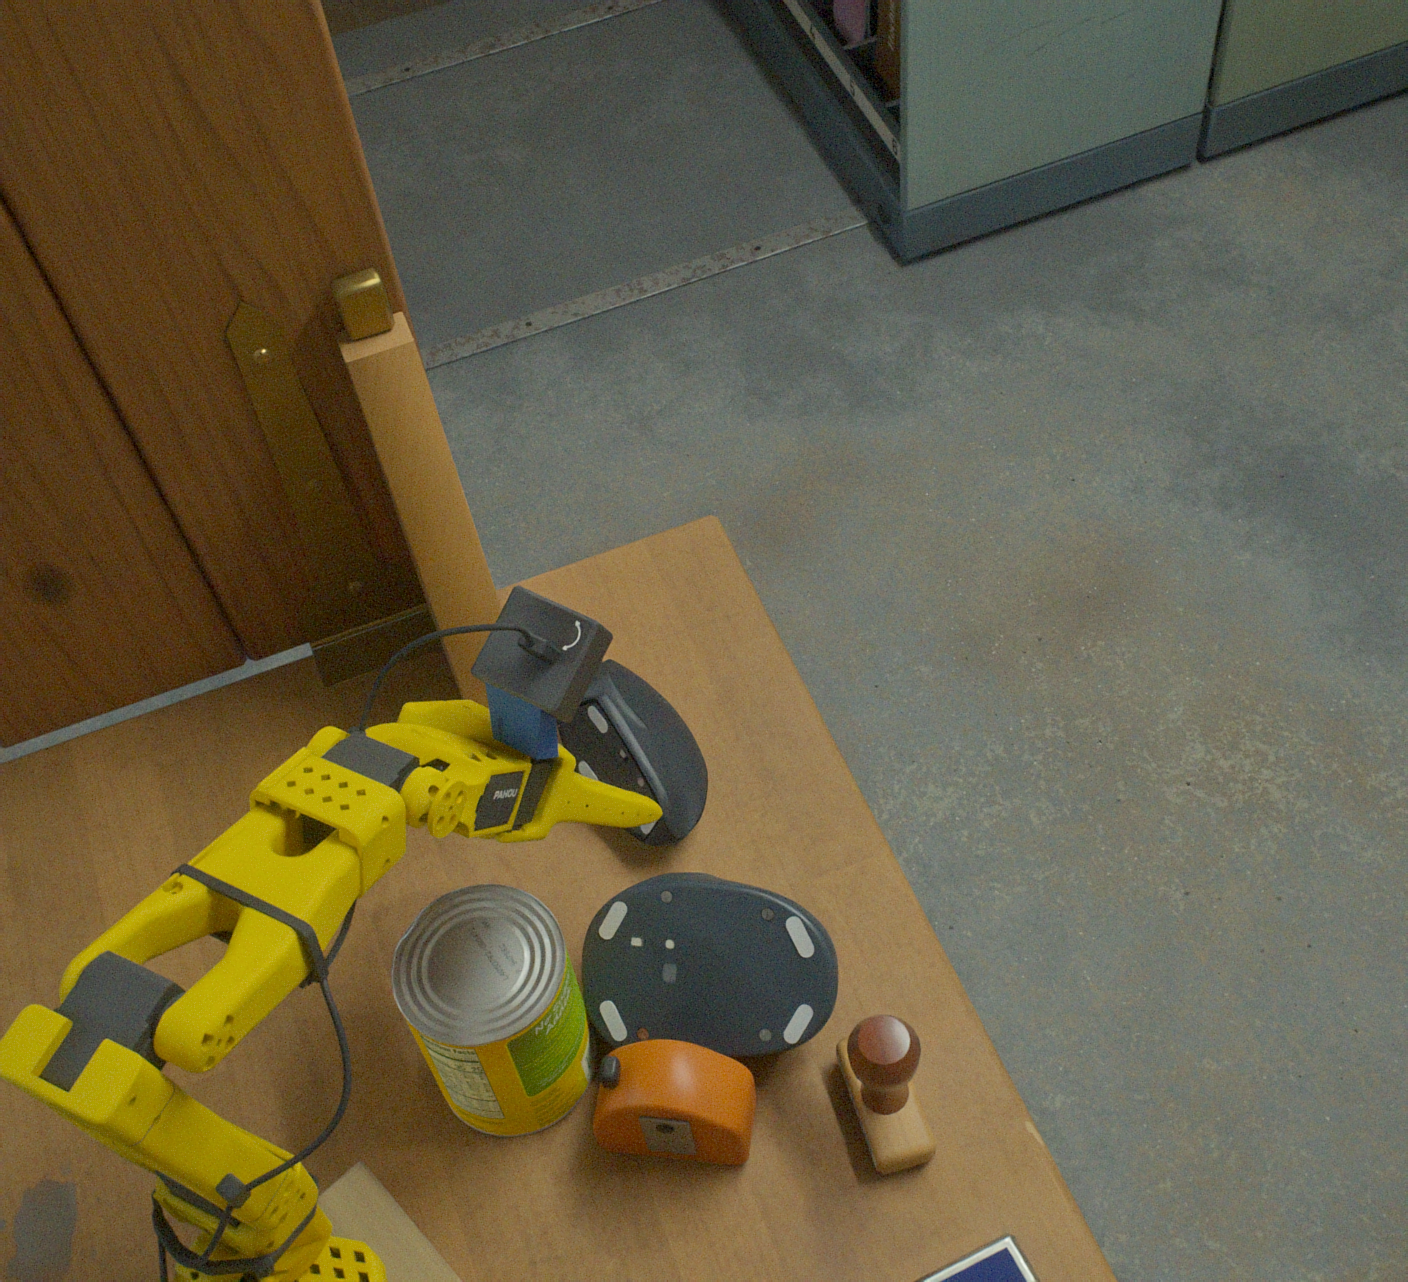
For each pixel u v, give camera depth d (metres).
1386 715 2.039
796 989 0.809
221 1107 0.864
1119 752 2.041
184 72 0.695
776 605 2.209
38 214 0.722
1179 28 2.389
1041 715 2.079
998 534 2.245
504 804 0.751
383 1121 0.852
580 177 2.729
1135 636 2.134
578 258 2.621
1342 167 2.586
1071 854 1.969
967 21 2.251
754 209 2.650
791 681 0.981
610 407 2.436
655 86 2.844
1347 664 2.084
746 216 2.643
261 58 0.702
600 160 2.748
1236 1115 1.783
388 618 1.027
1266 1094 1.793
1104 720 2.068
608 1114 0.796
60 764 0.992
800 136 2.740
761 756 0.954
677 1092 0.784
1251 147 2.630
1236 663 2.099
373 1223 0.805
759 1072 0.849
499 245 2.653
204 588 0.949
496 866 0.928
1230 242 2.517
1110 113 2.456
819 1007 0.807
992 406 2.374
